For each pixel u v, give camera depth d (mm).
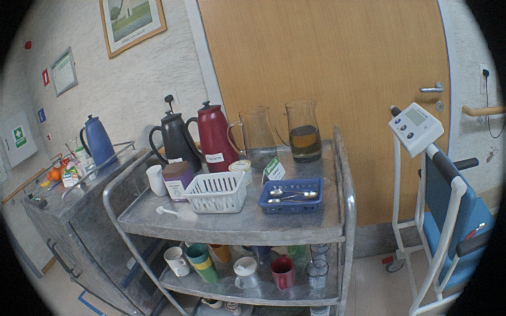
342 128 987
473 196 355
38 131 1757
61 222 613
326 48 870
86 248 711
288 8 841
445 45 678
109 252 812
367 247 1210
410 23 707
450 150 842
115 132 1383
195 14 931
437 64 731
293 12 843
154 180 795
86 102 1365
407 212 1051
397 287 941
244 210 646
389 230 1124
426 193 720
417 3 652
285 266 742
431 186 655
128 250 922
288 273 663
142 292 922
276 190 676
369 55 828
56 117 1560
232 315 916
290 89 982
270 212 598
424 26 686
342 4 772
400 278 987
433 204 641
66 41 1212
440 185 563
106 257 788
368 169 1025
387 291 951
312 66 917
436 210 609
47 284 1283
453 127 797
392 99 869
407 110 581
